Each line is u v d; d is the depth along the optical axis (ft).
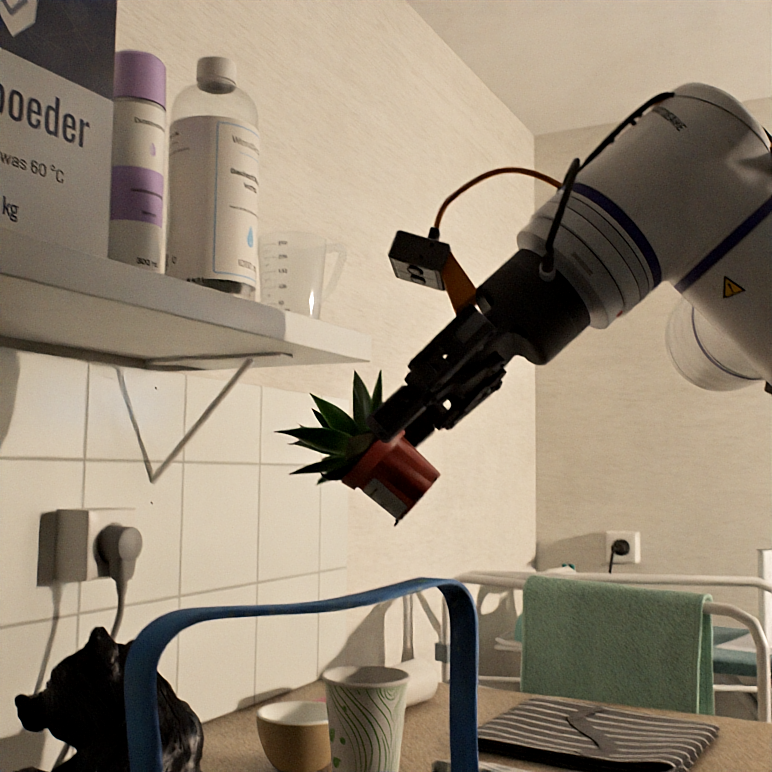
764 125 6.650
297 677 4.053
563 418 7.141
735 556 6.487
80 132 2.247
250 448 3.797
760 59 6.055
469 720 1.622
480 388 2.195
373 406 2.104
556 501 7.109
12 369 2.739
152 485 3.264
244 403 3.770
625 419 6.922
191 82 3.575
